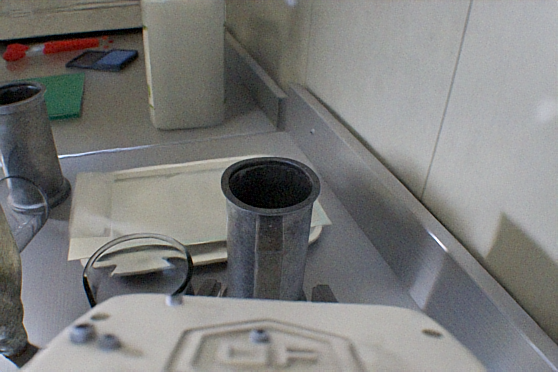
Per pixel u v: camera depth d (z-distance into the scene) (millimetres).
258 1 807
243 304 116
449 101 355
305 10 609
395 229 413
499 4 286
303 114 598
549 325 278
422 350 89
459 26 329
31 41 1129
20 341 310
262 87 762
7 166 443
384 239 435
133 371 71
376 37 447
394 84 429
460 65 335
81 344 82
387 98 445
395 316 112
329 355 85
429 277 368
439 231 361
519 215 297
